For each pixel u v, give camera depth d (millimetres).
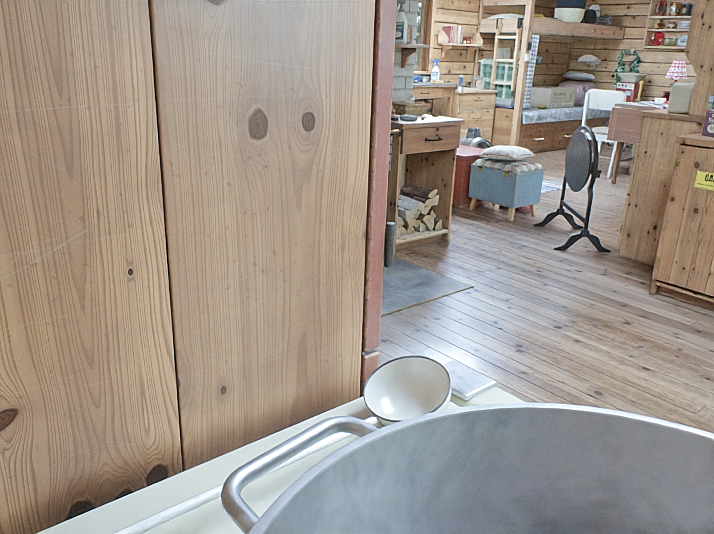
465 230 4172
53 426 392
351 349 550
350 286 527
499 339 2604
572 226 4318
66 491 410
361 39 463
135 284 401
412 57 3853
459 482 299
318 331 518
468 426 300
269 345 488
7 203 340
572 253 3770
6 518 389
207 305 441
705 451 287
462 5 7097
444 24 6998
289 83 433
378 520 277
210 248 429
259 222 450
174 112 386
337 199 491
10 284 352
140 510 403
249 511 247
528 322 2778
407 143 3415
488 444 303
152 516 360
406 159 4048
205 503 381
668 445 294
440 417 295
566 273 3421
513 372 2338
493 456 303
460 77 6910
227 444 488
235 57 402
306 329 508
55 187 353
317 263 496
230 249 440
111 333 400
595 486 304
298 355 511
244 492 422
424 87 6460
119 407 418
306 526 244
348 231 508
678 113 3360
